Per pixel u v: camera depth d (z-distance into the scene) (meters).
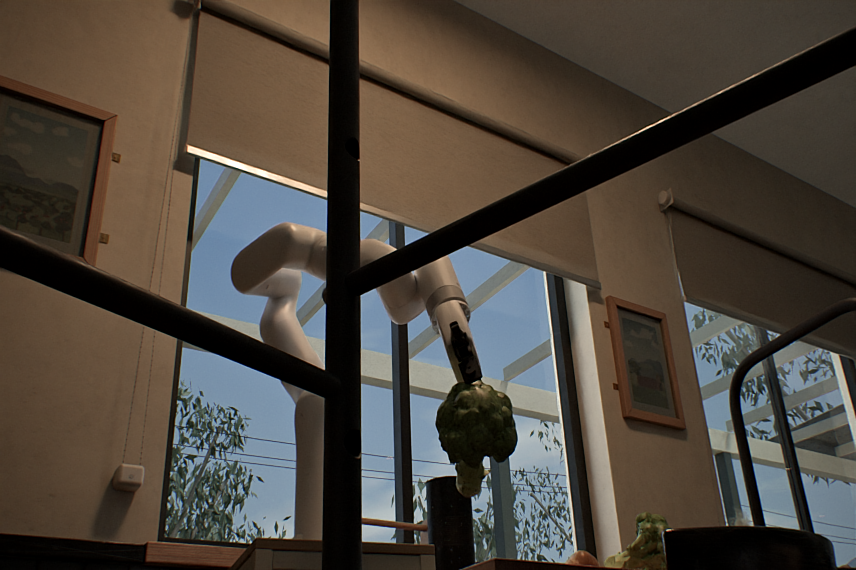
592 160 0.530
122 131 2.257
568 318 3.224
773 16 3.546
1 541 1.708
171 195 2.269
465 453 1.226
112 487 1.891
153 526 1.910
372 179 2.681
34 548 1.737
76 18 2.309
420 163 2.840
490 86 3.294
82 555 1.785
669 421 3.097
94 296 0.458
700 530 1.268
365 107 2.792
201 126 2.372
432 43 3.185
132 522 1.887
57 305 1.976
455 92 3.152
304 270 1.634
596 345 3.064
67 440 1.873
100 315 2.027
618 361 3.065
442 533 1.637
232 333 0.532
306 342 1.661
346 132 0.707
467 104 3.166
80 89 2.232
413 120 2.906
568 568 1.450
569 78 3.649
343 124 0.711
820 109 4.102
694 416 3.242
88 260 2.034
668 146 0.506
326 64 2.766
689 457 3.128
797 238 4.326
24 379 1.870
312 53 2.747
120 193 2.183
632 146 0.514
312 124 2.621
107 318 2.034
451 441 1.230
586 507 2.900
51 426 1.865
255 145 2.458
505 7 3.420
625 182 3.591
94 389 1.951
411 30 3.141
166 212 2.240
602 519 2.854
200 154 2.325
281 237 1.574
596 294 3.179
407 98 2.935
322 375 0.594
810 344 3.907
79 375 1.943
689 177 3.923
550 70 3.586
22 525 1.757
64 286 0.445
